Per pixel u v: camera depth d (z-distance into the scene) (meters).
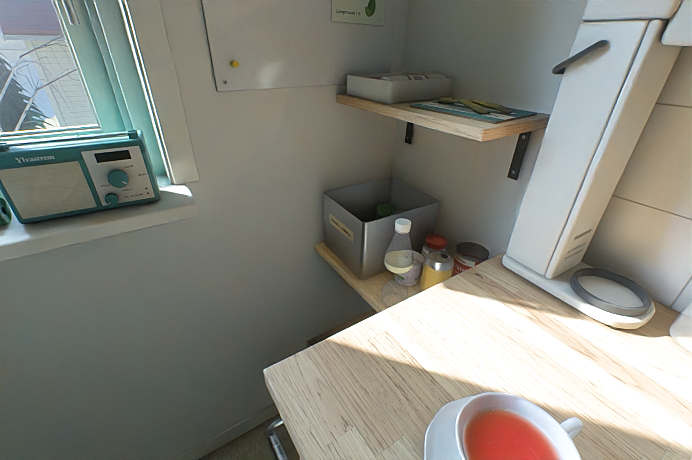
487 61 0.690
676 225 0.499
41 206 0.531
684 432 0.361
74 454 0.860
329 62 0.765
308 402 0.385
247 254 0.885
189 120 0.668
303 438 0.350
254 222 0.854
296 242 0.961
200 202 0.753
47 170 0.514
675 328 0.495
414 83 0.689
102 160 0.544
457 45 0.739
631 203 0.539
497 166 0.735
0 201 0.530
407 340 0.467
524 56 0.626
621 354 0.451
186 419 1.028
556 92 0.597
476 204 0.811
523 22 0.612
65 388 0.770
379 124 0.939
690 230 0.487
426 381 0.411
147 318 0.806
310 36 0.715
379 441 0.348
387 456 0.336
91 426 0.852
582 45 0.436
